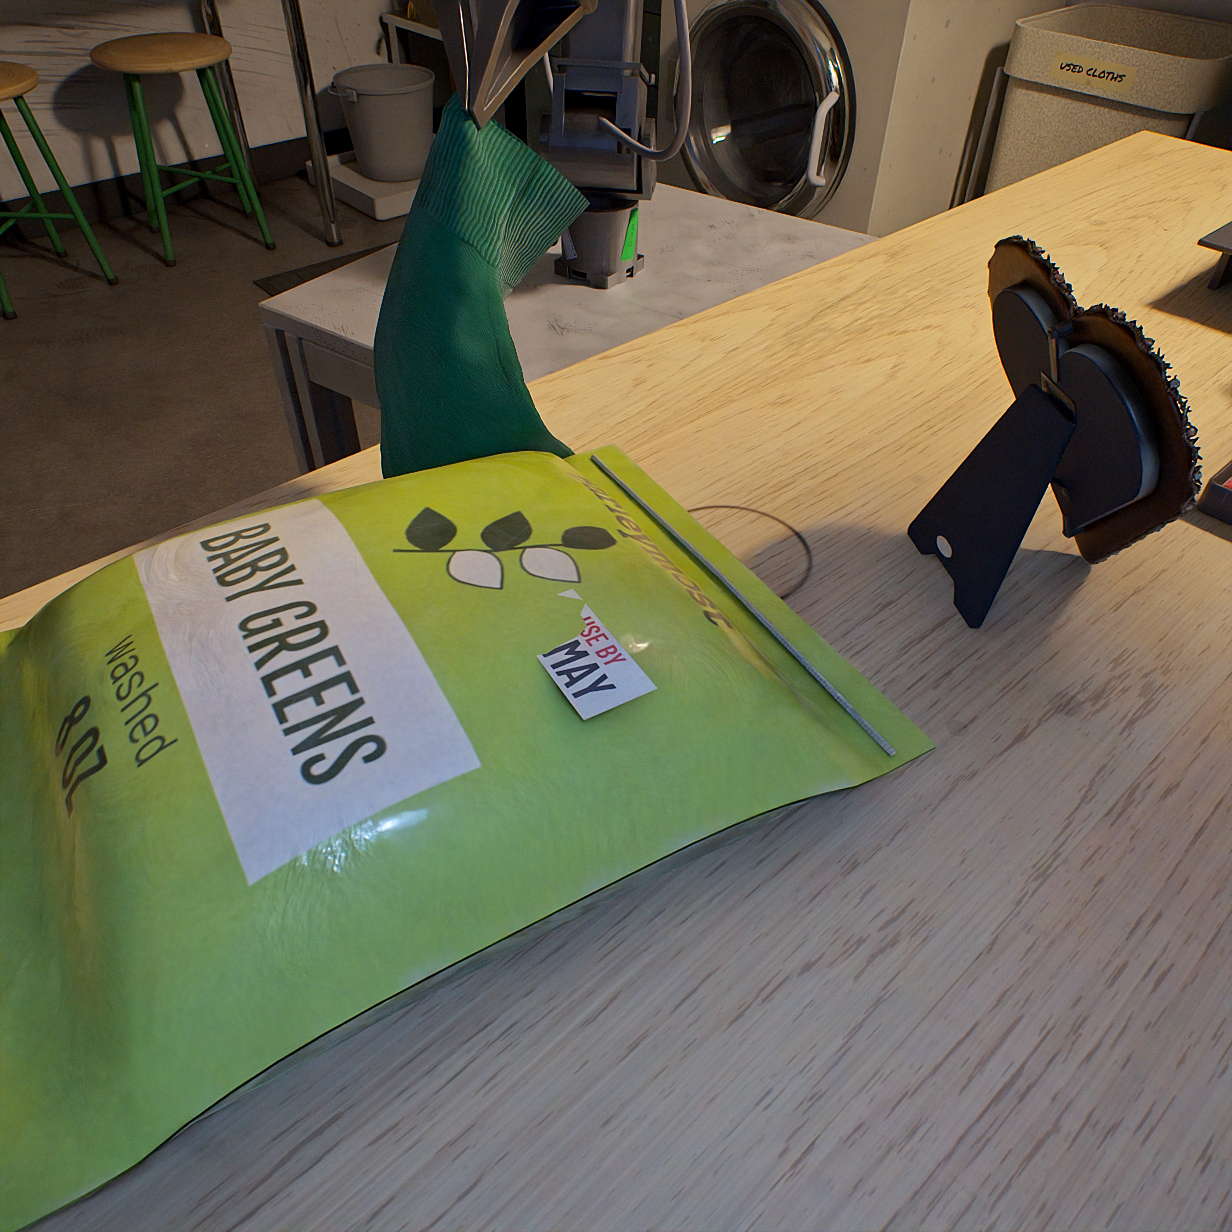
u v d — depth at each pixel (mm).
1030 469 359
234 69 2655
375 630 265
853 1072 254
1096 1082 253
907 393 519
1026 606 392
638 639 273
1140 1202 233
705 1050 258
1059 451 347
